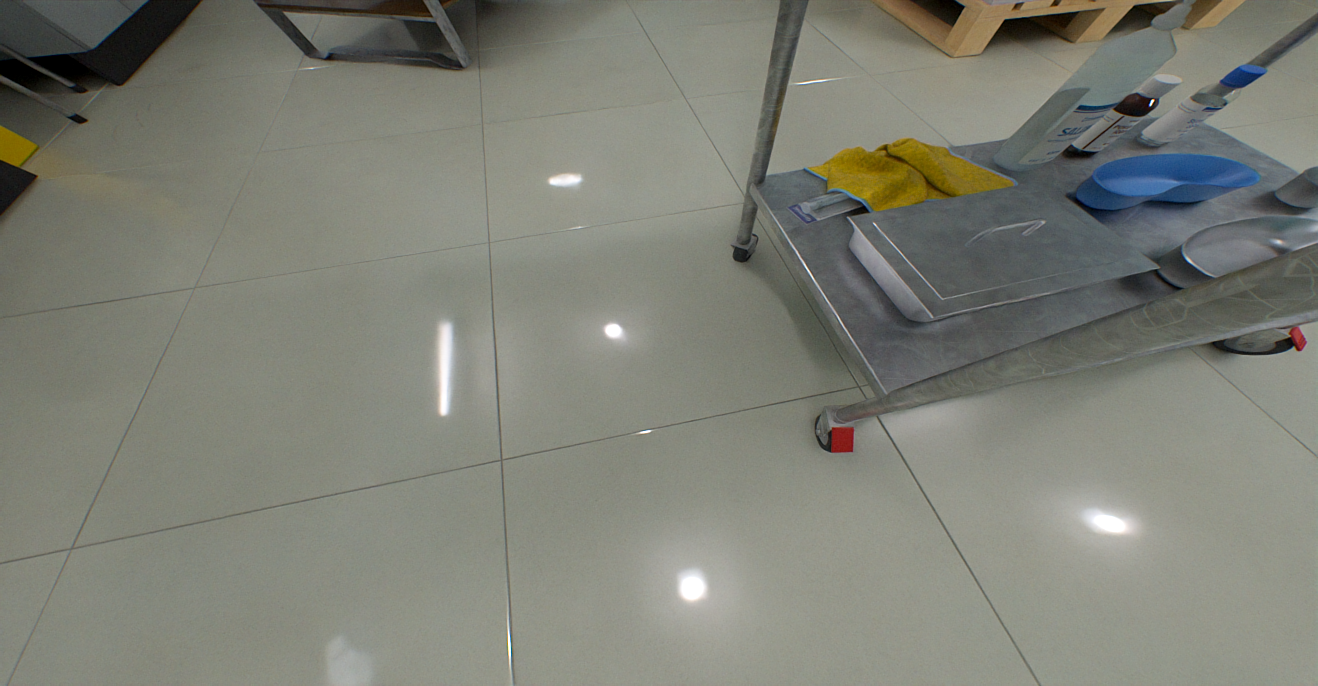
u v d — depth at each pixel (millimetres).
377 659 429
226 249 774
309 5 1047
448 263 744
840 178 475
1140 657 419
